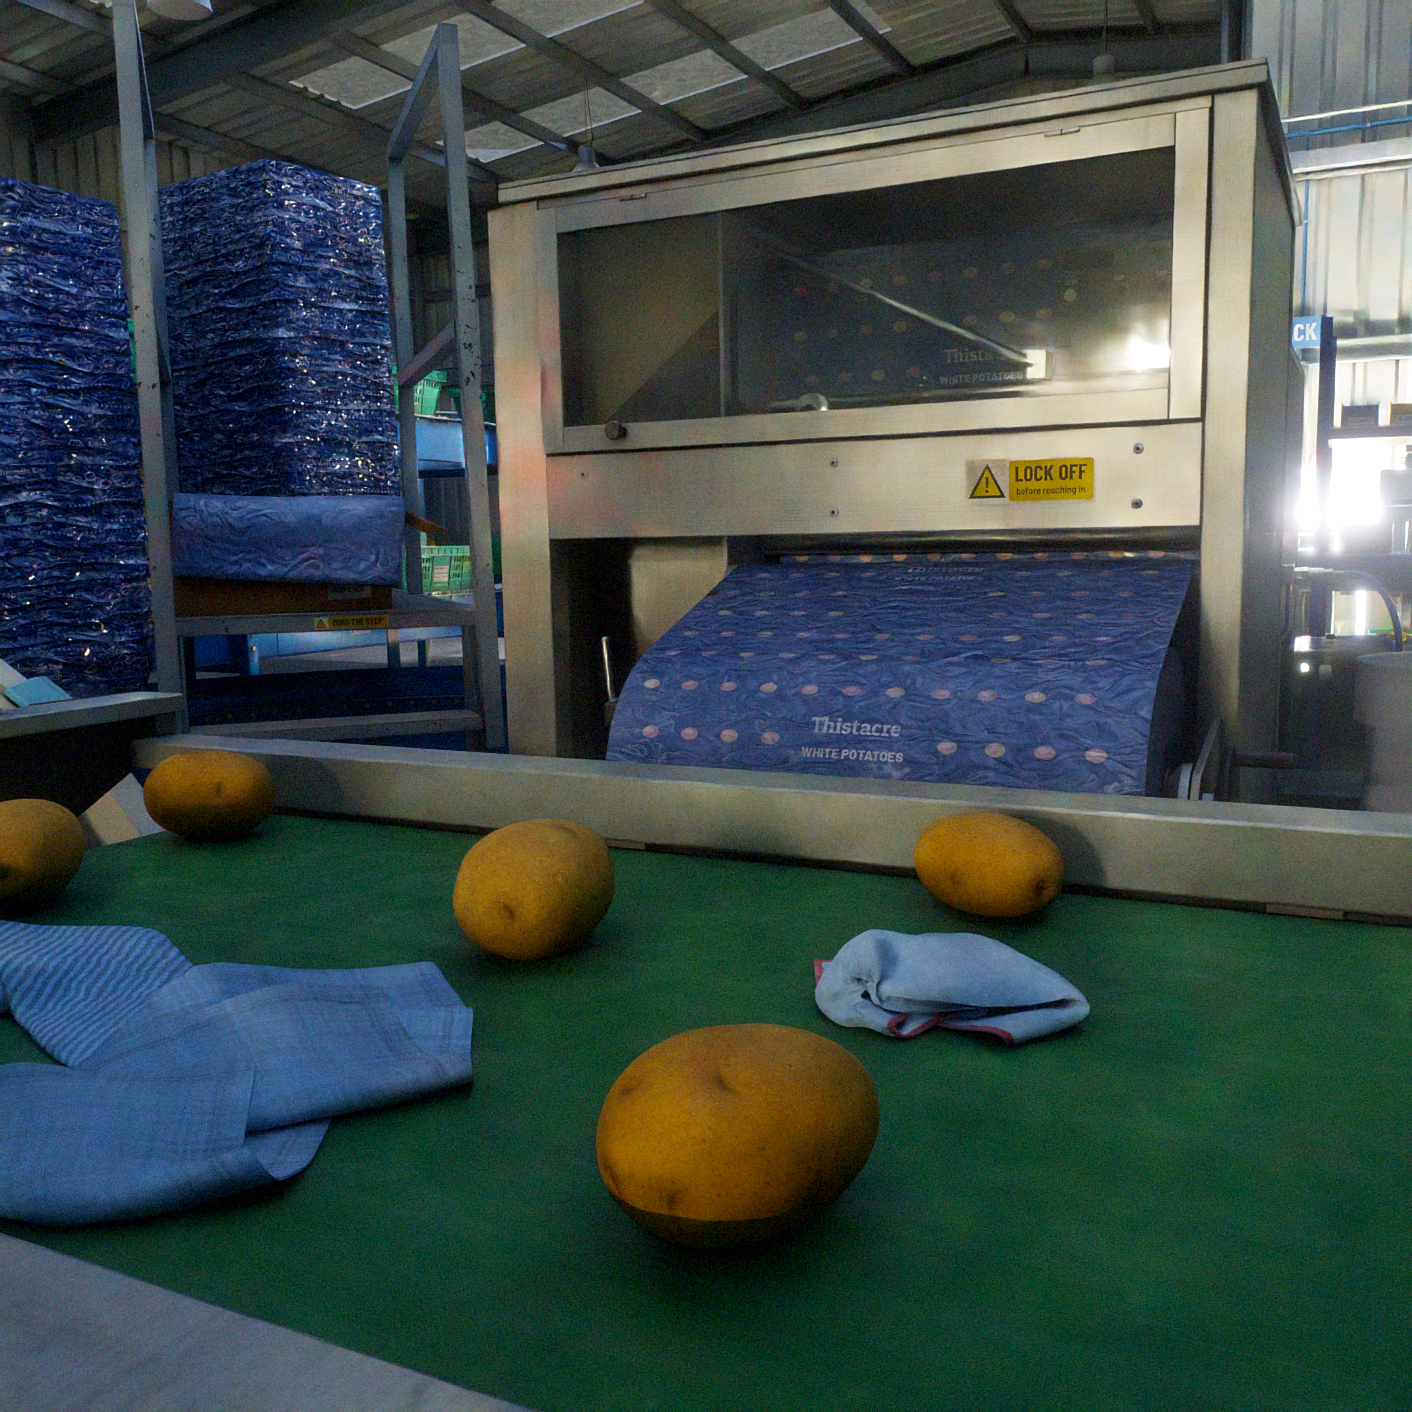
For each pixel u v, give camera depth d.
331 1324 0.365
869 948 0.578
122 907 0.797
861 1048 0.555
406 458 3.834
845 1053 0.420
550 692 2.459
